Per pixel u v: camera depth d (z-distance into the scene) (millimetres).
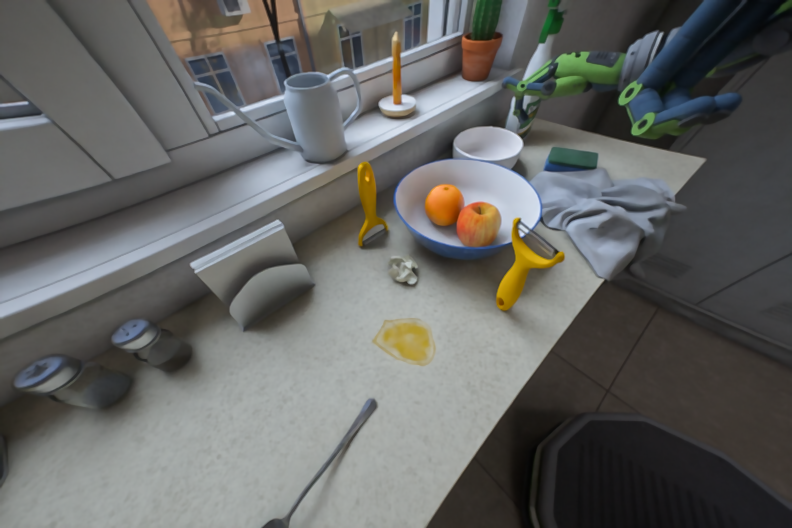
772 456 1082
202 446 341
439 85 694
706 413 1153
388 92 629
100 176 379
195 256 432
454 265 495
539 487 871
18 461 350
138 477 329
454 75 730
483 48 636
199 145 443
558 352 1305
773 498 811
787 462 1074
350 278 487
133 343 337
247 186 457
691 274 1264
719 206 1095
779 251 1073
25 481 338
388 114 585
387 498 302
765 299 1168
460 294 456
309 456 328
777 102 918
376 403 359
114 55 350
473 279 474
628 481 817
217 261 358
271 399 368
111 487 326
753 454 1083
